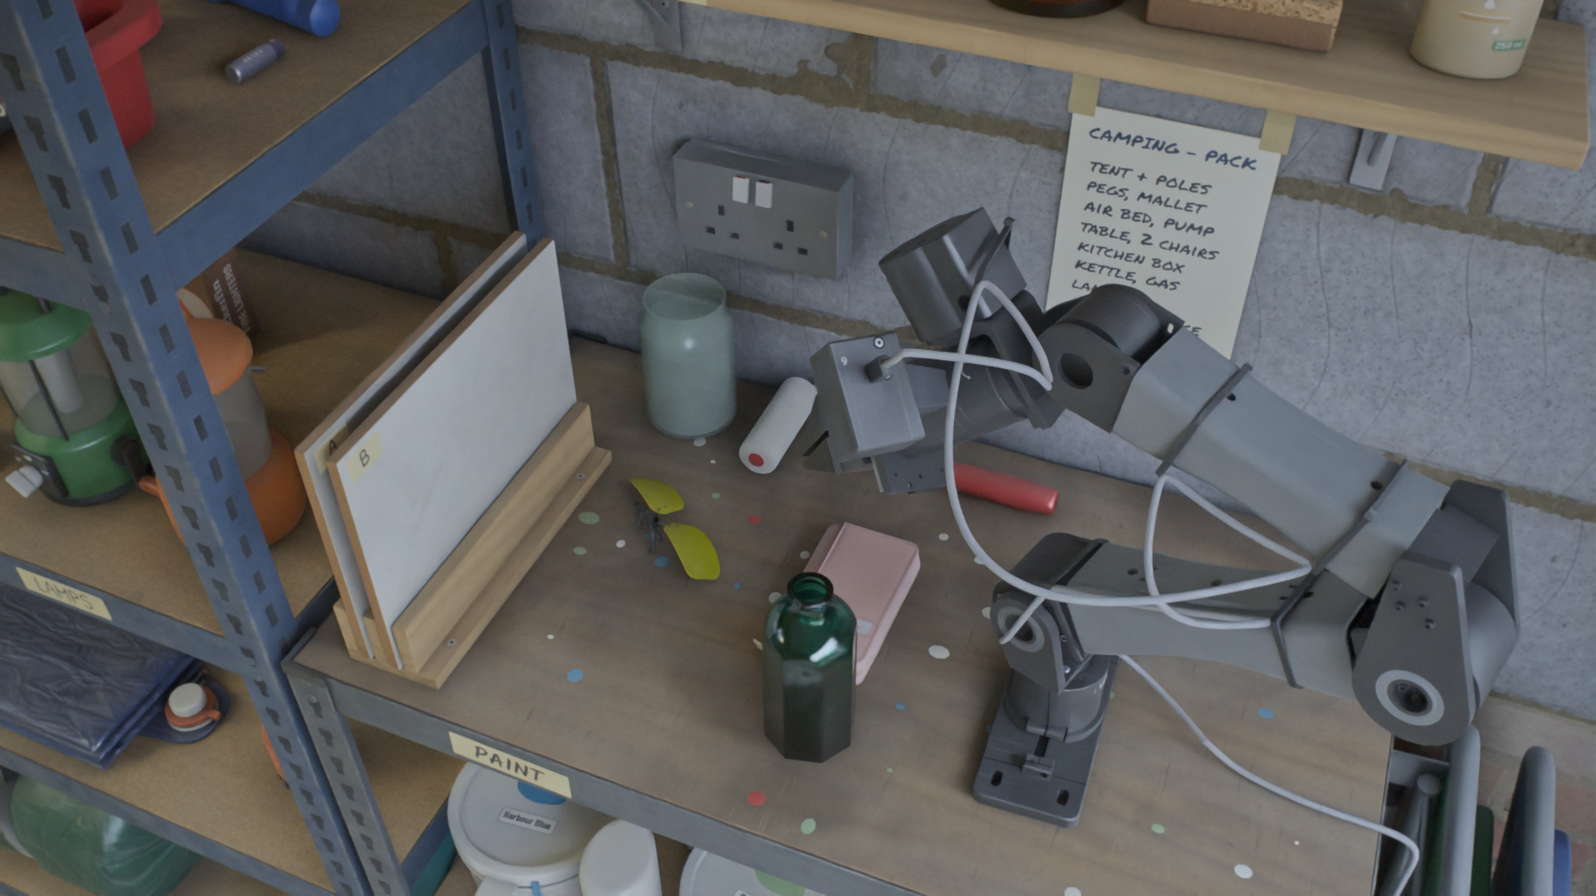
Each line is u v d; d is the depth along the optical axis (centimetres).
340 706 107.6
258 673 109.1
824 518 118.0
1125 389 78.1
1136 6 86.0
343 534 97.7
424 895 162.9
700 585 112.4
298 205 142.1
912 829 95.6
